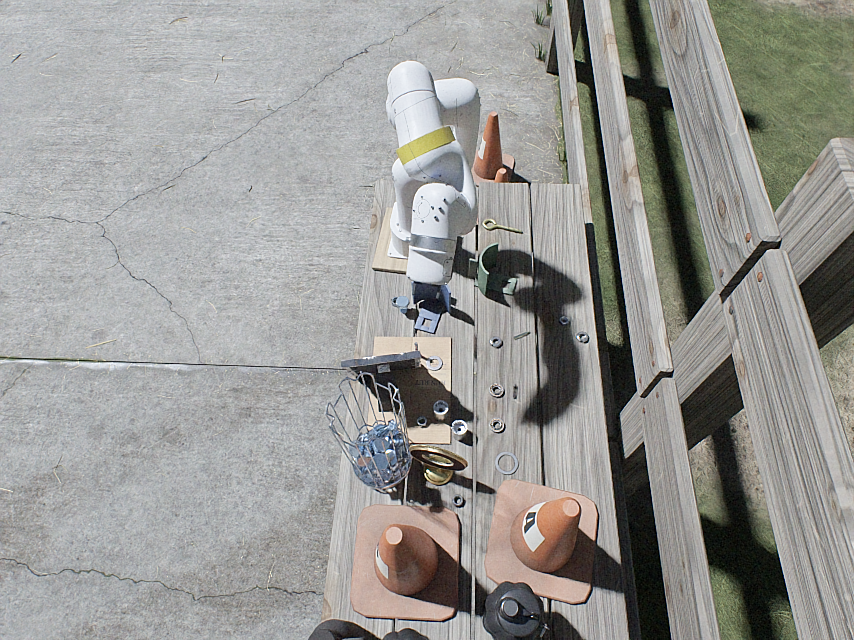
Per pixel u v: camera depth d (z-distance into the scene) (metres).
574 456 1.184
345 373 1.965
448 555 1.084
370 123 2.566
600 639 1.021
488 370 1.284
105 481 1.800
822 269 0.622
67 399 1.939
